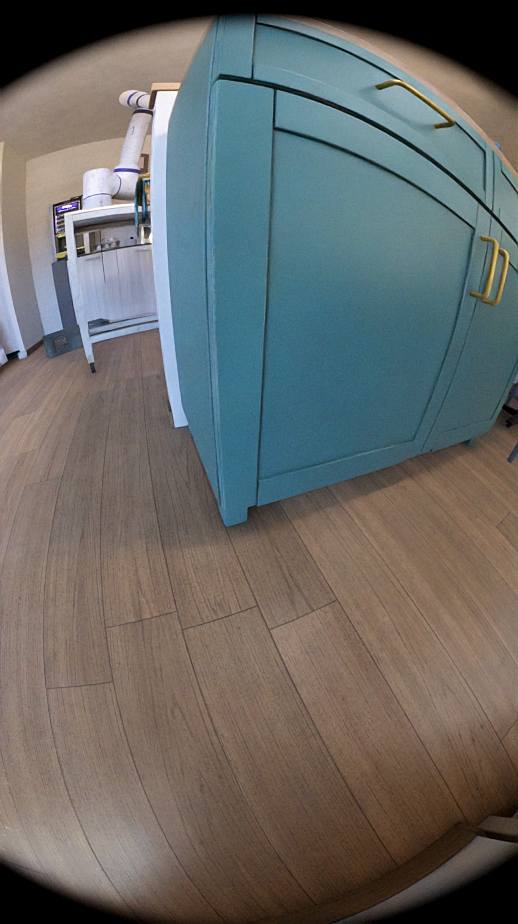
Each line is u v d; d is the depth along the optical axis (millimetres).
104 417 873
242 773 213
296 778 206
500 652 298
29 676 265
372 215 200
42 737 193
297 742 249
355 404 403
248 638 374
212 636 374
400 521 555
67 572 430
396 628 375
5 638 300
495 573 430
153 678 313
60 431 809
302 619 398
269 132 109
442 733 220
